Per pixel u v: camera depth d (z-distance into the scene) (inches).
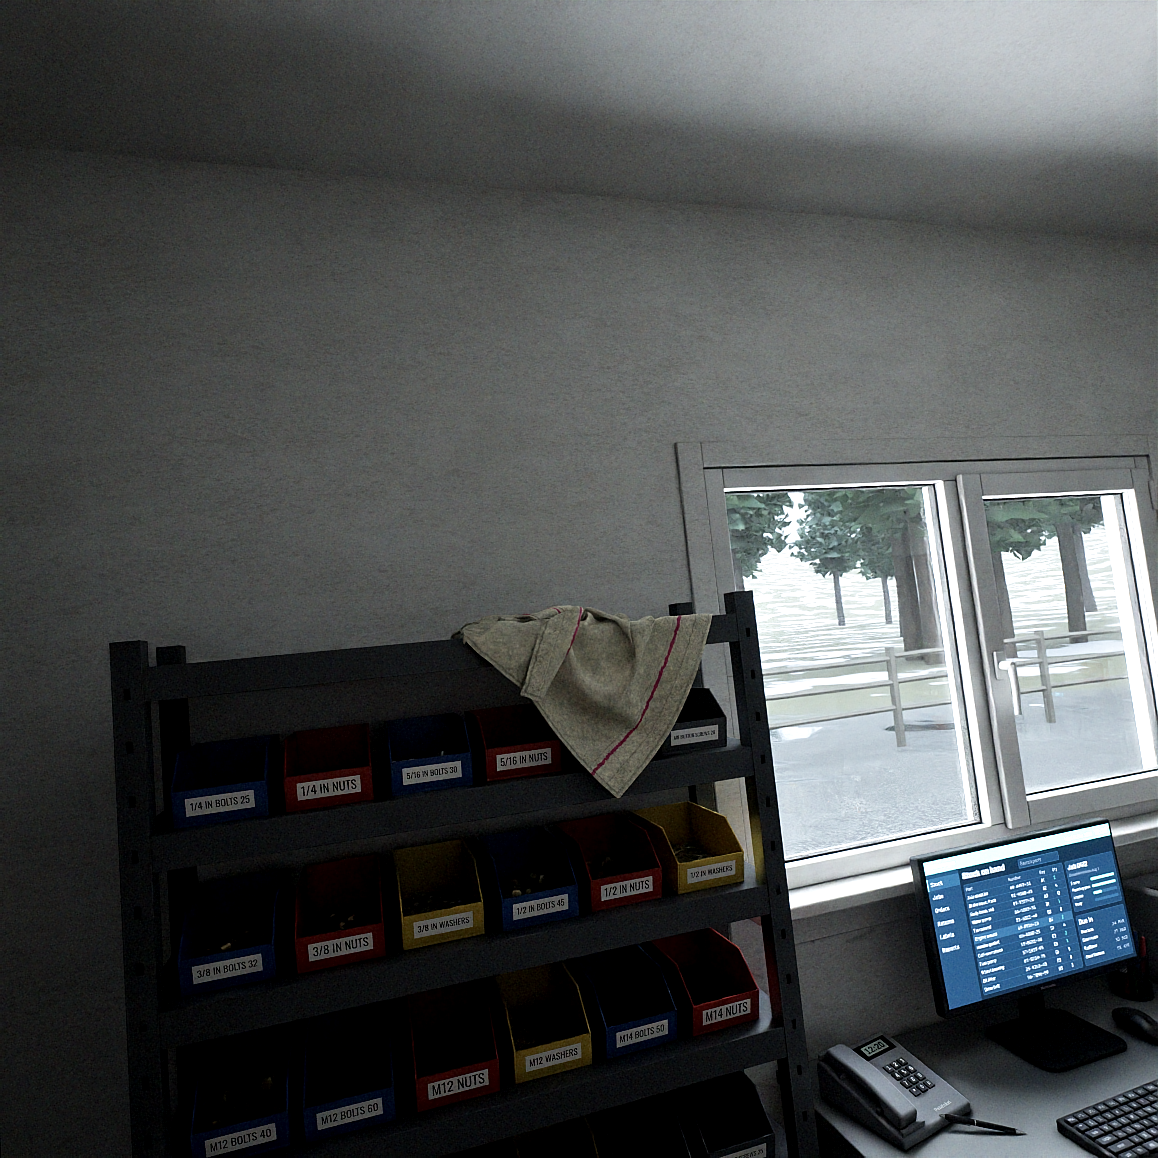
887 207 75.10
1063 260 83.90
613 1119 56.26
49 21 45.31
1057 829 66.69
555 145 60.94
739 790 65.42
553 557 63.43
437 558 60.67
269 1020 42.45
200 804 43.64
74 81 49.91
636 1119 54.95
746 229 72.48
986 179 71.89
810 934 65.80
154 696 42.59
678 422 68.15
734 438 69.60
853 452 72.60
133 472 55.09
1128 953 66.26
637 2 48.04
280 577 57.16
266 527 57.26
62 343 54.70
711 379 69.60
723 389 69.84
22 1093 49.24
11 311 54.00
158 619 54.50
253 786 44.43
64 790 51.73
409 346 61.91
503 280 64.87
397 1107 46.21
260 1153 43.04
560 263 66.56
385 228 62.43
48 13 44.77
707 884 52.33
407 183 63.39
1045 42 54.97
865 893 64.10
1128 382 84.69
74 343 54.92
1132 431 84.04
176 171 58.24
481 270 64.40
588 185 66.68
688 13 49.28
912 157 67.26
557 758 50.29
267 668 44.42
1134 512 81.84
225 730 54.95
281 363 58.89
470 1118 44.87
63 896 51.05
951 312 78.55
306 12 46.41
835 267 74.97
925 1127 53.11
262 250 59.42
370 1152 43.17
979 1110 55.45
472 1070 46.21
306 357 59.48
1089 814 76.23
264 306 59.00
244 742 52.59
